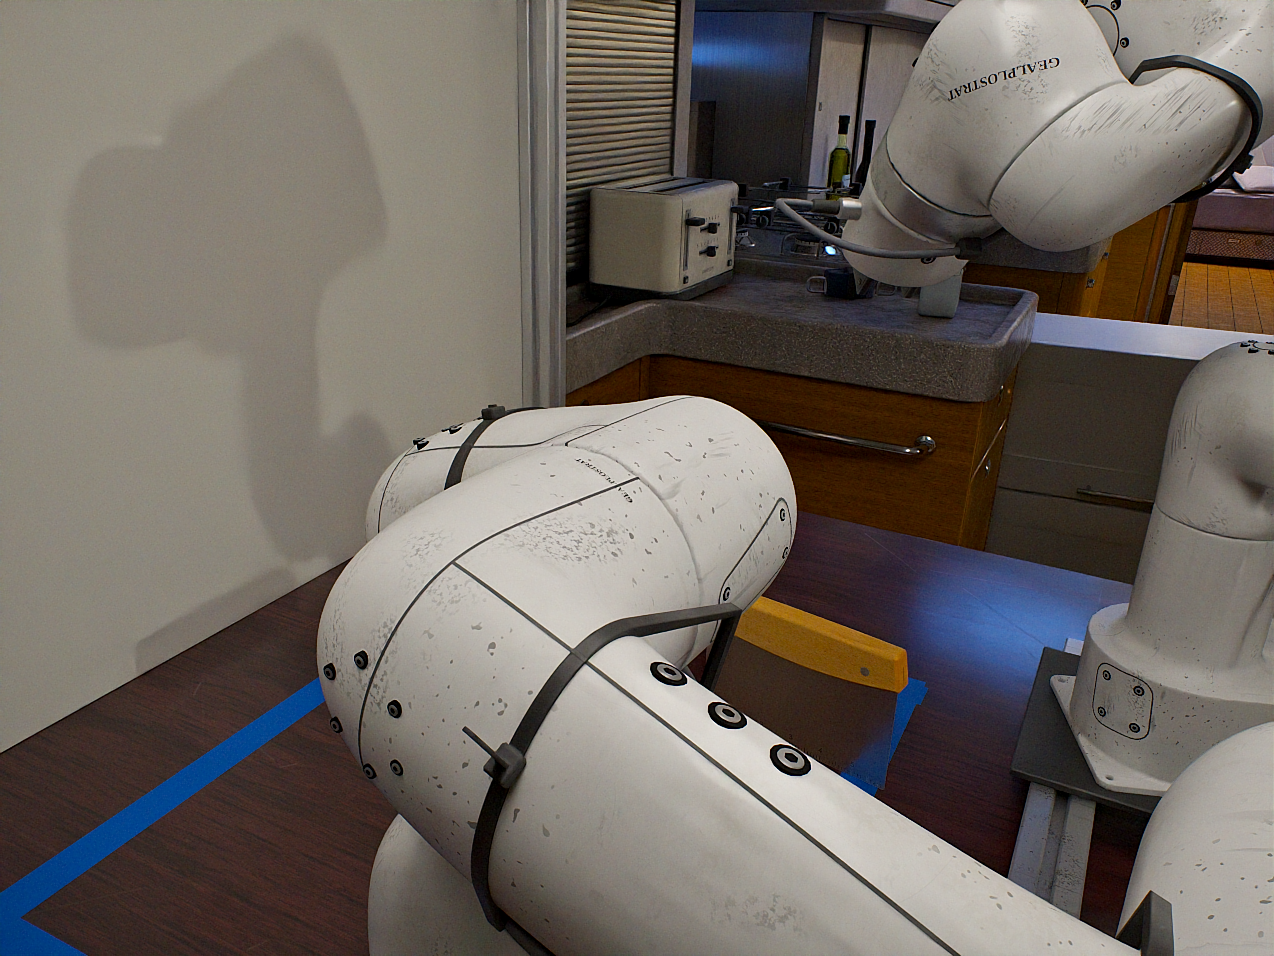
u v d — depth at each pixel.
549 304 1.207
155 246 0.769
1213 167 0.462
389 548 0.240
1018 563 1.075
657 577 0.261
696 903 0.188
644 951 0.196
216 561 0.883
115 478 0.779
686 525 0.278
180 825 0.679
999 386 1.713
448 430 0.370
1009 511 2.582
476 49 1.057
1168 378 2.342
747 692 0.781
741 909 0.185
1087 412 2.438
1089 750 0.698
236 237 0.833
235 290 0.843
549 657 0.209
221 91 0.794
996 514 2.597
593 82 1.893
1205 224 6.758
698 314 1.838
